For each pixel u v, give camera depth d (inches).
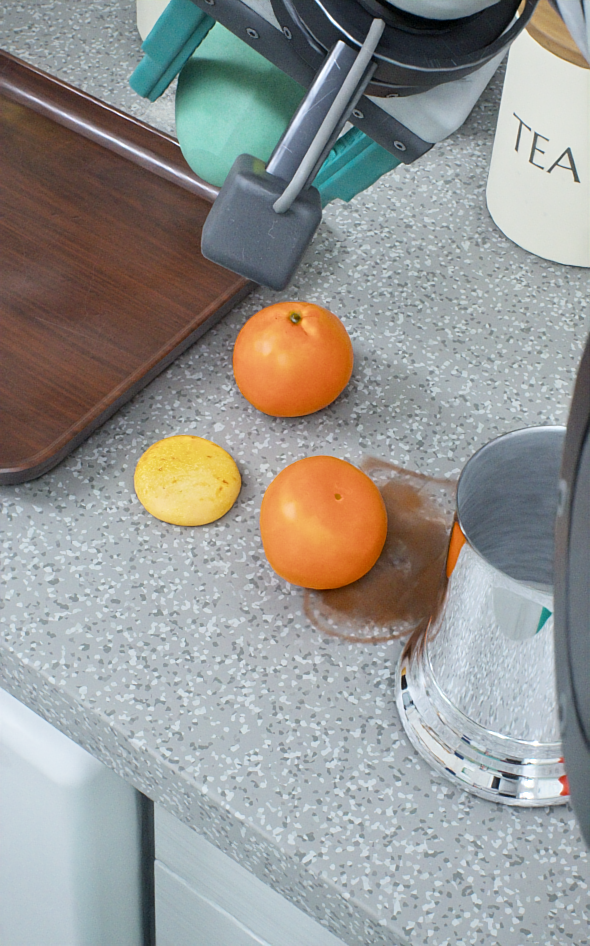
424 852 27.22
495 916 26.54
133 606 30.12
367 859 27.08
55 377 33.47
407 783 28.04
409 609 30.39
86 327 34.45
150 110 39.63
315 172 16.79
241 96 22.55
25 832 33.54
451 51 17.06
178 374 33.99
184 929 36.09
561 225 36.00
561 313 35.80
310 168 16.04
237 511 31.71
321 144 16.05
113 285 35.31
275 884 28.05
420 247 36.94
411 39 16.93
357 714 28.88
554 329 35.46
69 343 34.11
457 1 16.11
